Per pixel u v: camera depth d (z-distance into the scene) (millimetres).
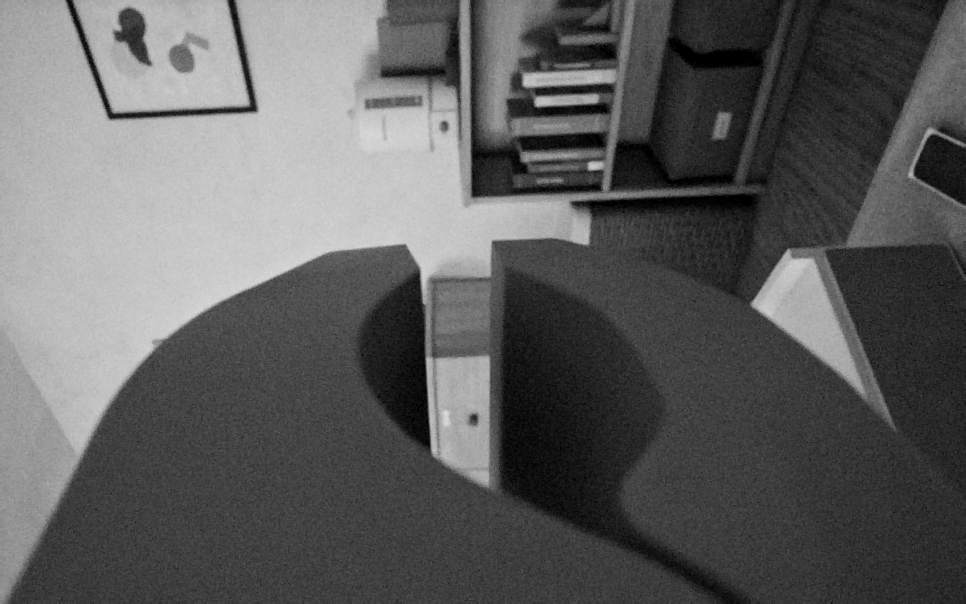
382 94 1604
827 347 351
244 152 1928
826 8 1386
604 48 1606
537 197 1685
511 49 1718
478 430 2072
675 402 54
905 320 340
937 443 306
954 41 358
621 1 1425
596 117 1574
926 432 309
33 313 2309
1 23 1704
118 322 2335
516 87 1781
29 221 2076
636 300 72
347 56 1755
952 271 353
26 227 2089
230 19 1685
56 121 1869
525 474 103
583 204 1731
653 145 1801
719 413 52
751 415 52
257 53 1750
